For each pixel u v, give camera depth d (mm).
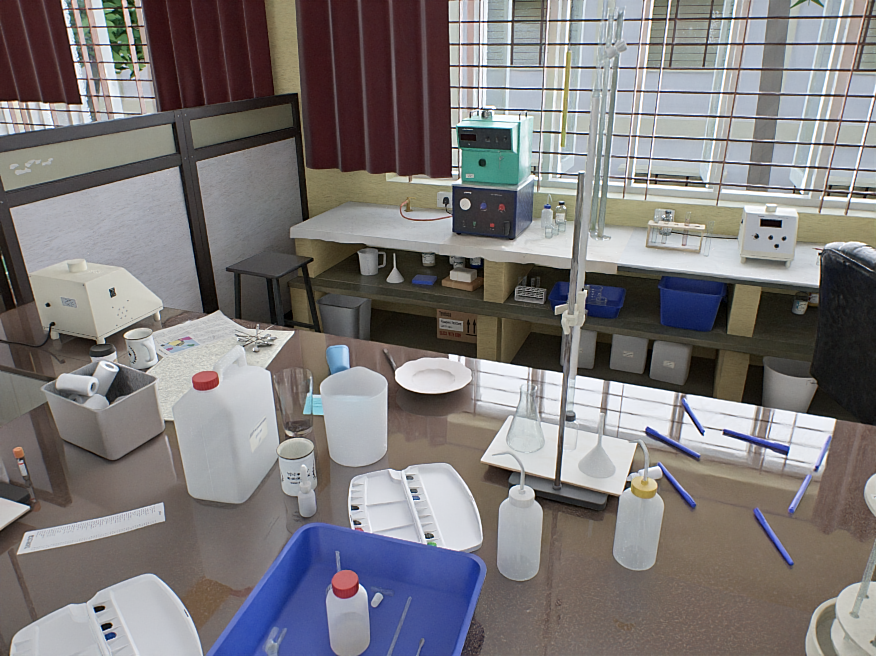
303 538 1178
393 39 3773
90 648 1040
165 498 1379
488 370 1886
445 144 3932
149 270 3277
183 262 3486
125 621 1088
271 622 1076
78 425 1497
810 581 1158
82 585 1163
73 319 2011
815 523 1293
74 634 1066
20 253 2620
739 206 3581
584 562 1204
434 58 3730
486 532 1278
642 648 1036
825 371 2592
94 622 1069
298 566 1159
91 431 1477
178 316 2264
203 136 3493
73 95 4808
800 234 3507
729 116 3432
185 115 3324
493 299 3571
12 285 2647
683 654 1025
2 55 4966
